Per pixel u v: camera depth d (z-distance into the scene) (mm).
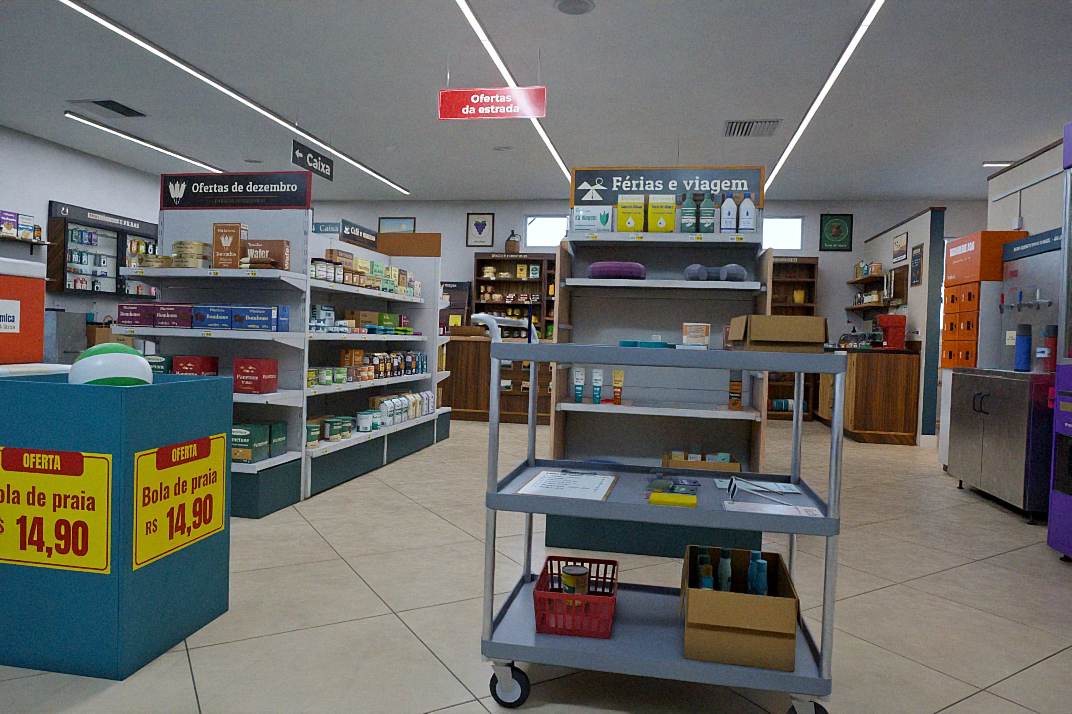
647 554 2889
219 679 1736
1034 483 3556
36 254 6859
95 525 1704
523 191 8751
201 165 7707
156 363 3374
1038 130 5571
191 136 6674
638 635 1744
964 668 1930
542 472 1982
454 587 2447
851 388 6616
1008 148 6103
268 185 3615
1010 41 3998
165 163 7823
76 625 1716
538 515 3488
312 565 2620
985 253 4577
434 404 5620
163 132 6559
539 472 1986
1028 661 1981
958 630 2196
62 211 7077
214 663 1819
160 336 3740
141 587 1765
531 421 2087
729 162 6990
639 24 4002
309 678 1762
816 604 2394
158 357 3372
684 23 3967
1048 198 4300
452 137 6453
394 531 3114
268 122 6152
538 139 6425
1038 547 3169
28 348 2190
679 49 4326
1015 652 2040
